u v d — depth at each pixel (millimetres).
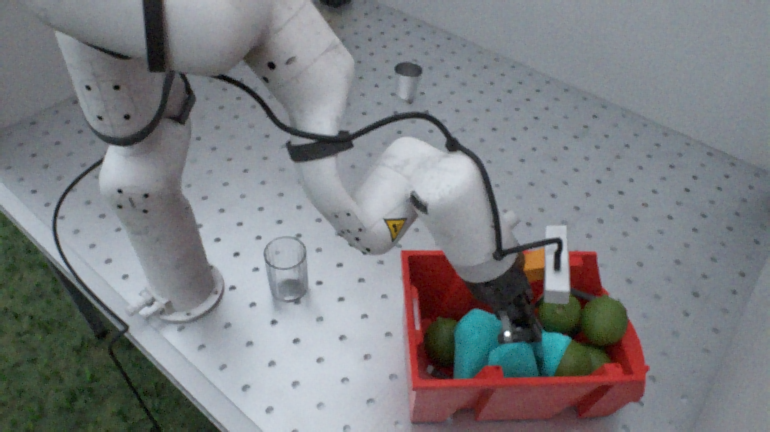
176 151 727
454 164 537
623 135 1260
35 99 1202
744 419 614
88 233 994
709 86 1176
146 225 728
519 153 1200
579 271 806
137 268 947
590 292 867
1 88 1135
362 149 1185
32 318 1705
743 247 1042
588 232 1050
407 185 582
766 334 731
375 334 880
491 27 1443
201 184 1092
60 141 1161
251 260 969
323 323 889
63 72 1221
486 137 1232
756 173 1192
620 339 796
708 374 857
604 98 1348
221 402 796
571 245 1026
